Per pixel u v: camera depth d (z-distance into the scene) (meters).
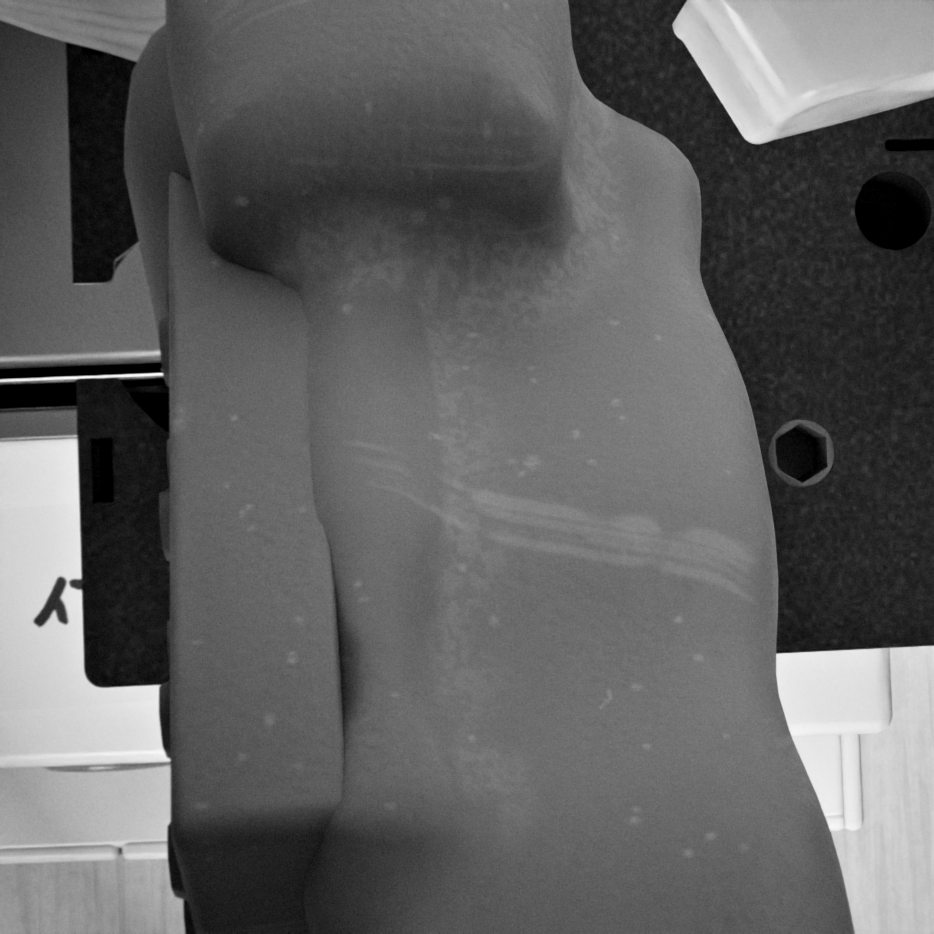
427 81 0.093
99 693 0.377
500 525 0.089
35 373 0.400
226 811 0.080
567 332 0.096
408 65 0.093
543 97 0.095
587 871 0.081
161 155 0.099
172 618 0.085
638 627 0.088
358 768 0.082
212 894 0.082
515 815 0.082
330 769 0.081
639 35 0.270
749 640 0.088
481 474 0.091
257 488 0.089
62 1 0.162
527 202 0.095
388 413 0.091
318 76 0.093
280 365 0.092
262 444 0.090
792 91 0.186
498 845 0.081
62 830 0.459
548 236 0.097
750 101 0.191
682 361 0.095
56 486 0.378
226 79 0.093
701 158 0.270
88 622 0.258
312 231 0.094
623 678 0.086
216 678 0.084
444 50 0.094
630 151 0.102
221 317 0.094
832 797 0.458
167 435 0.260
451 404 0.092
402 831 0.080
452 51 0.094
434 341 0.094
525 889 0.080
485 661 0.087
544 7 0.097
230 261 0.096
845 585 0.270
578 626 0.088
